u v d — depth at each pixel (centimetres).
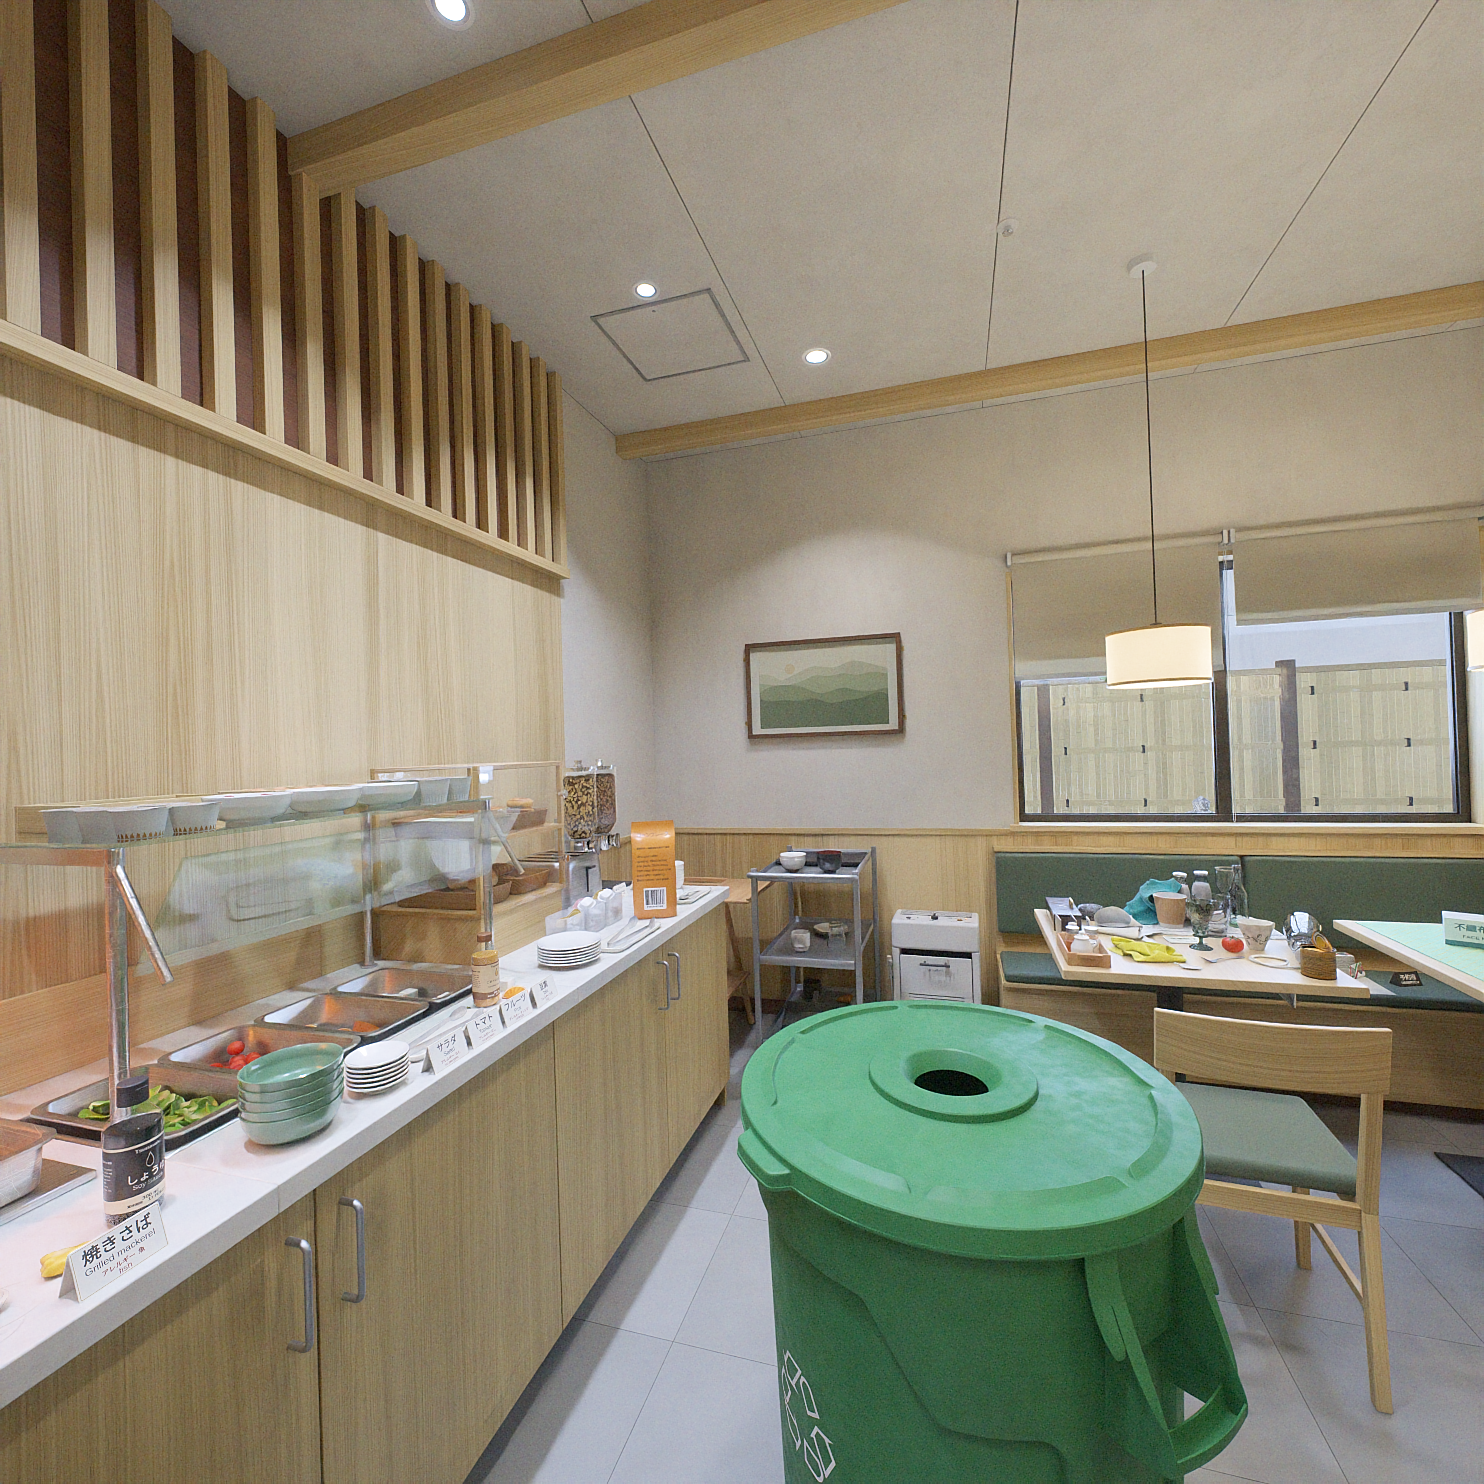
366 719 191.8
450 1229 121.3
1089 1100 103.7
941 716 331.8
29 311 119.8
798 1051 123.4
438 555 221.1
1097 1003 272.3
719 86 163.0
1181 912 236.9
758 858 358.5
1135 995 268.4
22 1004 118.0
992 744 325.1
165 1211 84.3
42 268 124.8
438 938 181.1
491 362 242.5
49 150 126.3
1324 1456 131.8
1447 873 268.5
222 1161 94.5
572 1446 138.2
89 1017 127.0
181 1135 100.5
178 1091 119.1
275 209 165.1
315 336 174.5
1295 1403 142.3
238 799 114.1
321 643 178.9
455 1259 122.2
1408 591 277.2
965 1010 138.8
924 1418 83.6
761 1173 92.0
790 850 341.0
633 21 145.0
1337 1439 134.8
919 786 334.9
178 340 143.1
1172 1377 86.4
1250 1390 145.4
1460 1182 209.0
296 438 172.6
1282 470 291.3
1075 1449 79.7
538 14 145.8
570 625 296.8
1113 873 302.5
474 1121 128.1
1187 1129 95.4
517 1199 139.5
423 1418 113.9
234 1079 115.5
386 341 196.9
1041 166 188.9
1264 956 206.4
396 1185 110.2
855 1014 138.5
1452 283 244.8
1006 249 220.6
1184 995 261.3
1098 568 310.4
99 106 130.9
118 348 135.9
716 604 365.1
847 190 195.0
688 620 369.8
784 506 354.3
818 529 349.1
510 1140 138.0
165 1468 77.6
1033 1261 78.9
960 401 301.0
